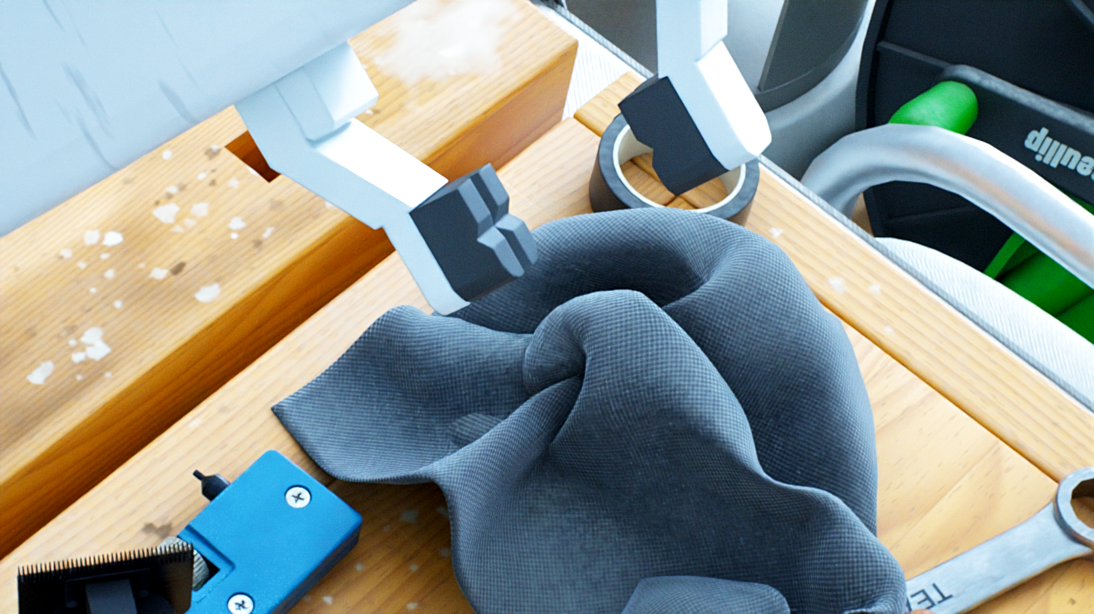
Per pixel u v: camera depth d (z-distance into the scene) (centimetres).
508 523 79.8
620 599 80.2
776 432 81.5
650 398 78.2
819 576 77.7
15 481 81.0
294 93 44.8
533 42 93.1
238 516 79.0
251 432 82.5
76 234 86.0
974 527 83.8
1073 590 82.9
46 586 63.0
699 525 79.7
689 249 81.2
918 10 137.0
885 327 87.9
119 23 44.4
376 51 91.9
